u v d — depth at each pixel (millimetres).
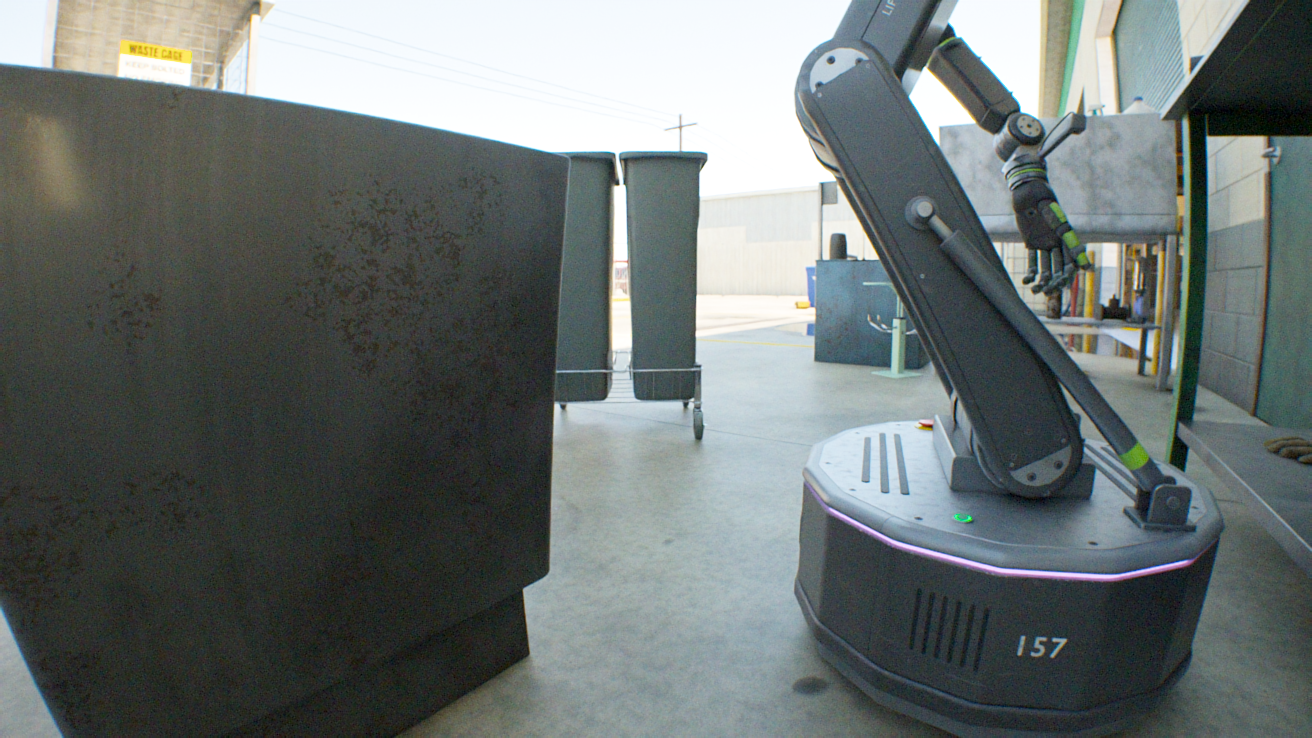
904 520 504
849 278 3210
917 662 482
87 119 244
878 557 513
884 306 3108
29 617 235
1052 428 491
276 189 353
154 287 294
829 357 3337
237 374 347
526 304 574
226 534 346
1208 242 2292
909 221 516
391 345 452
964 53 769
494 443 560
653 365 1709
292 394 384
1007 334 499
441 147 464
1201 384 2345
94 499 271
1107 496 518
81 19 1815
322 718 438
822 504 607
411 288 461
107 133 255
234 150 324
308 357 392
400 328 457
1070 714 409
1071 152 2386
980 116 769
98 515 273
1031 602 418
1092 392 451
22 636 232
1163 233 2184
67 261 248
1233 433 862
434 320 485
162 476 307
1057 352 459
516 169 537
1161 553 392
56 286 245
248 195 337
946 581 460
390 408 457
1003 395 506
